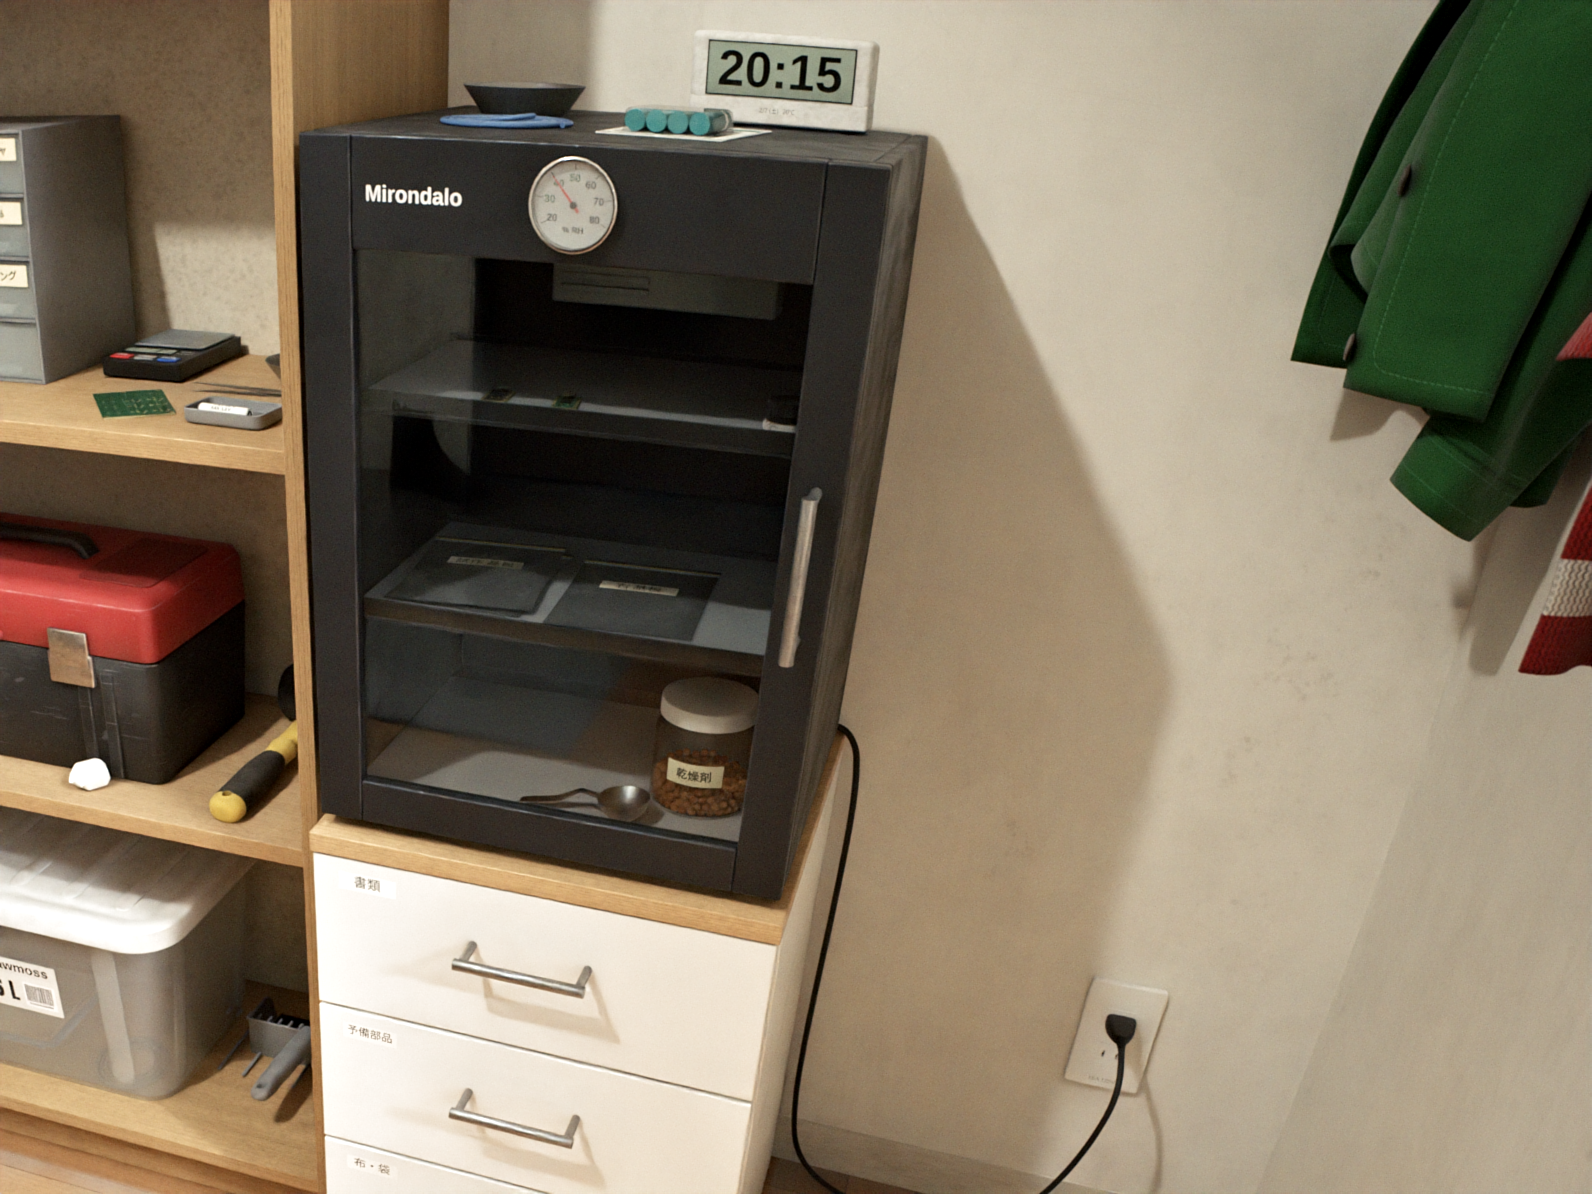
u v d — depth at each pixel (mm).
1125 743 1267
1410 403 873
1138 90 1013
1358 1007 1232
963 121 1068
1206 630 1195
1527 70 798
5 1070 1609
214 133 1264
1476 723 1054
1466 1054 962
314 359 983
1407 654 1142
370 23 1026
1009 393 1159
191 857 1538
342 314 961
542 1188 1283
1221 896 1304
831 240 837
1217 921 1317
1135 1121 1450
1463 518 904
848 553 1026
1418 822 1157
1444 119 827
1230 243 1043
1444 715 1132
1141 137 1029
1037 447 1172
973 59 1043
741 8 1080
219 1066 1612
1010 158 1070
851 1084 1546
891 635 1292
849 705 1338
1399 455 1071
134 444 1120
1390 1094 1104
